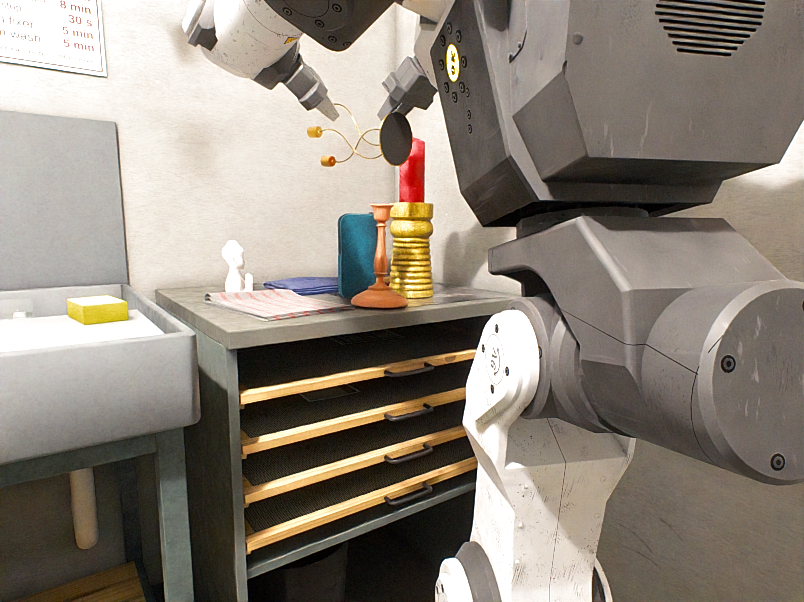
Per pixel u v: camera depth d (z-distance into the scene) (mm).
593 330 350
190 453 1118
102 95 1187
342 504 1023
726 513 928
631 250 346
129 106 1221
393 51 1617
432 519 1608
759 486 880
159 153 1271
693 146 346
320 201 1539
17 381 601
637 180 400
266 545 984
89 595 1139
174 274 1328
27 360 604
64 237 1172
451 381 1259
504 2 391
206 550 1070
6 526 1188
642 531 1066
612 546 1128
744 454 270
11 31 1075
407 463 1216
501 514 554
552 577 553
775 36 340
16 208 1115
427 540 1640
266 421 998
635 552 1084
